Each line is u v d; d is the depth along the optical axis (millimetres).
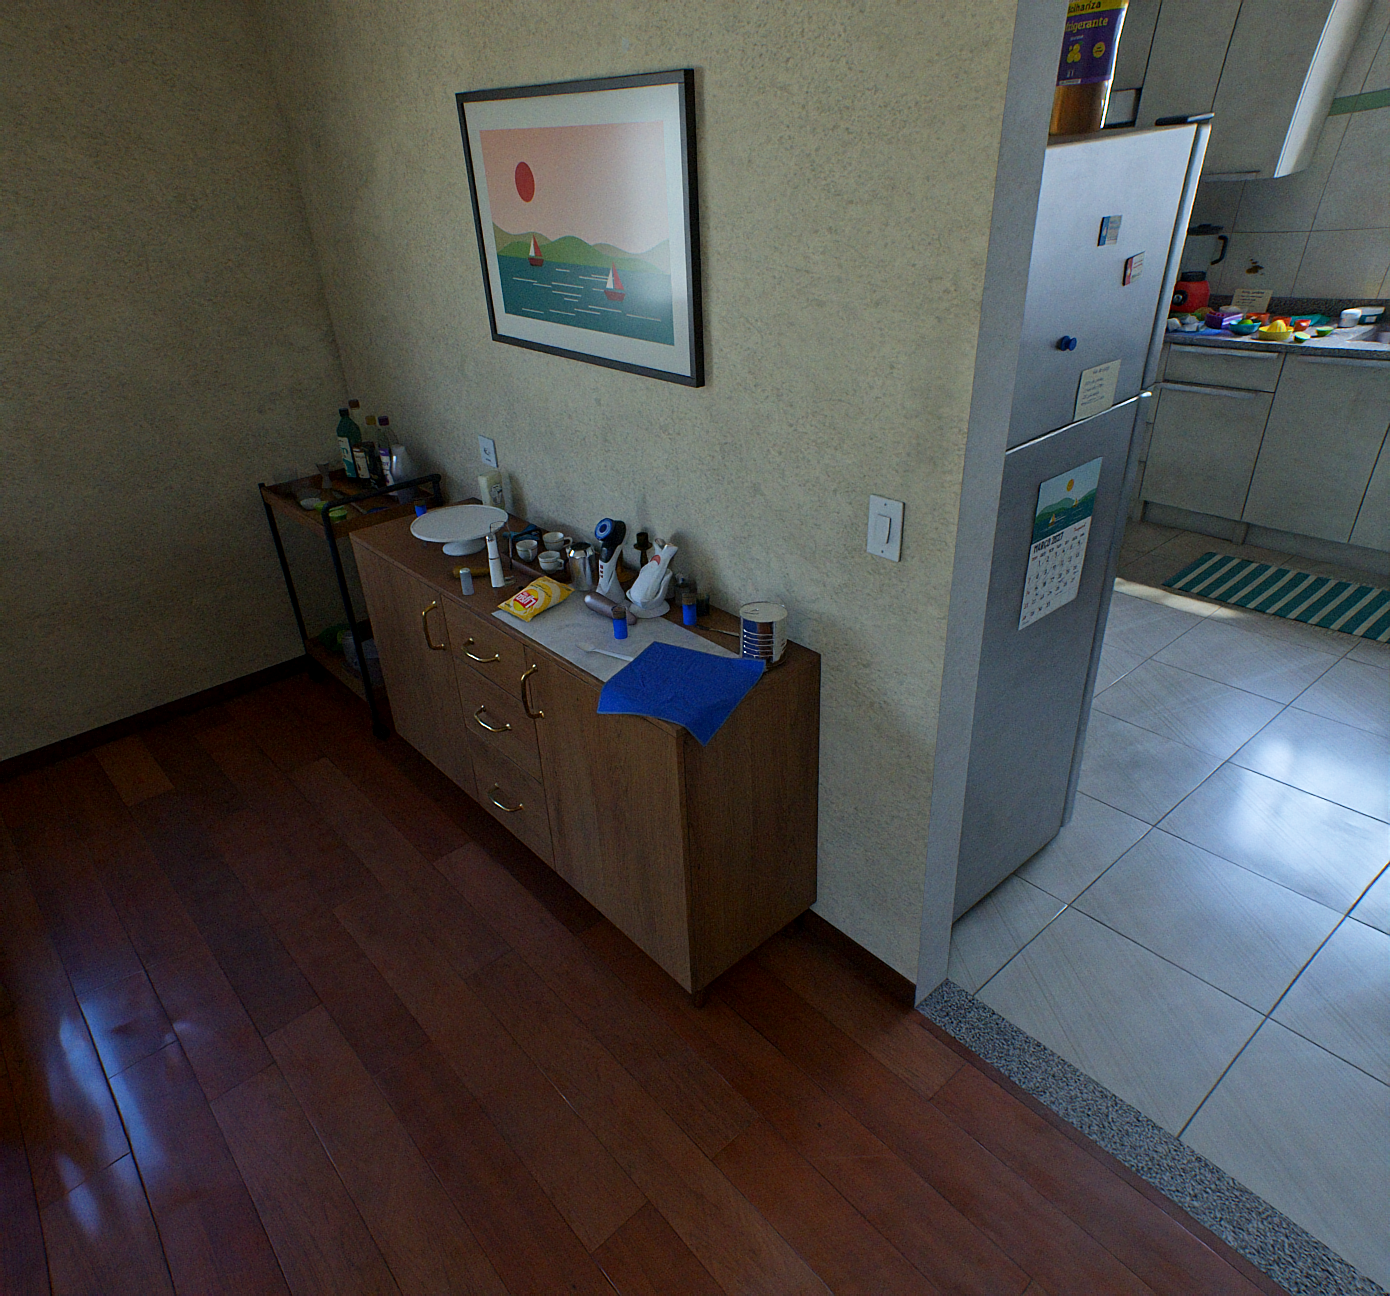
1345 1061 2085
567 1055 2153
